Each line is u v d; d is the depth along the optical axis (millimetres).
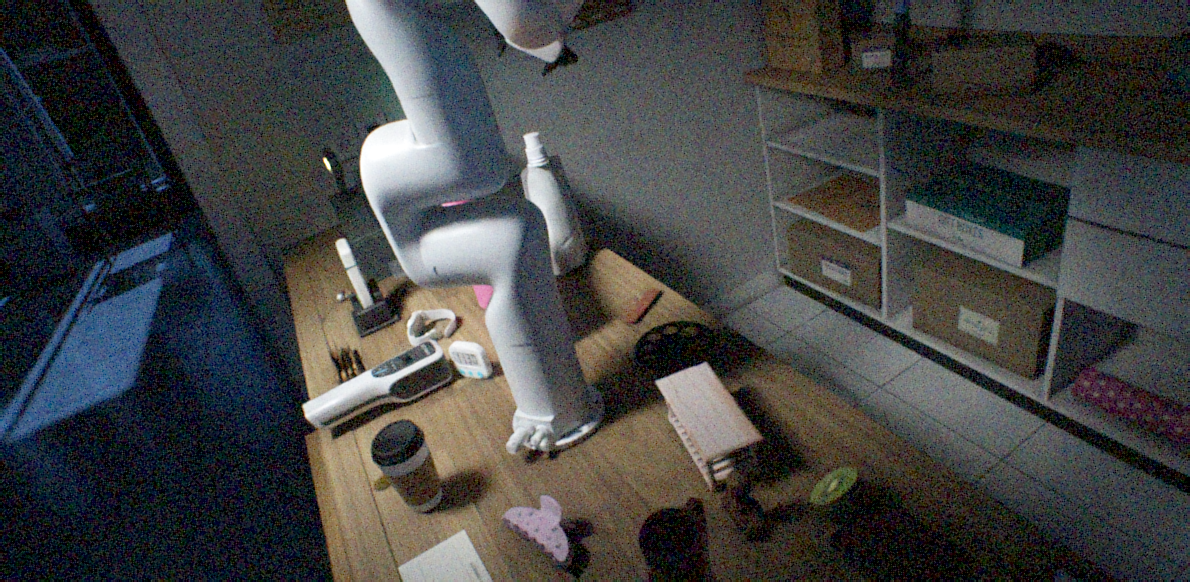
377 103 1719
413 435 738
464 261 712
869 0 2184
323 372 1117
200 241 5213
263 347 3295
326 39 1601
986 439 1785
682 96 2168
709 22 2116
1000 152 1965
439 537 742
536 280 730
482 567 691
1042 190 1727
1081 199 1383
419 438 744
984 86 1569
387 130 670
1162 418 1488
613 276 1173
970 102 1564
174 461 2595
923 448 1817
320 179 1717
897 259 2089
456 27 1747
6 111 5206
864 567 582
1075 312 1603
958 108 1547
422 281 743
